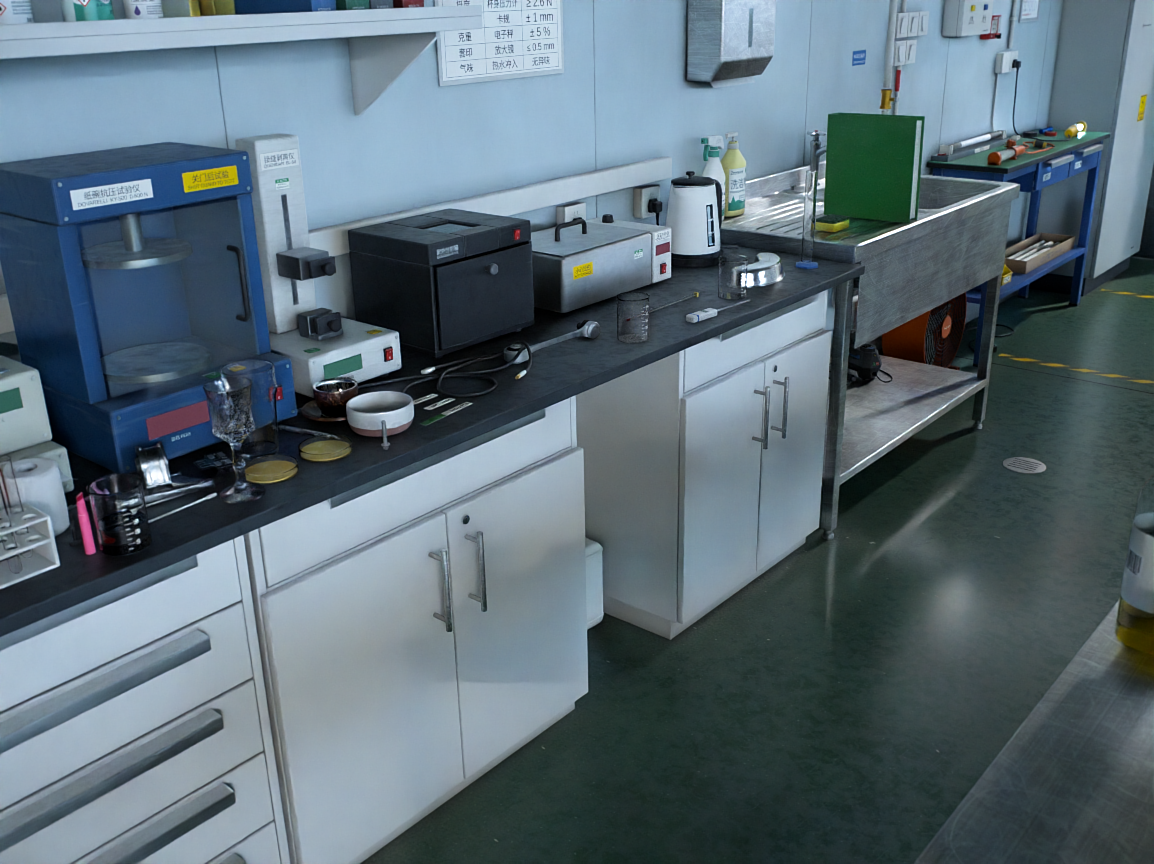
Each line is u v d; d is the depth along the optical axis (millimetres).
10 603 1444
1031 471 3853
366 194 2543
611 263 2693
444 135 2681
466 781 2401
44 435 1721
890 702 2653
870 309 3235
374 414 1920
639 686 2735
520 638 2367
